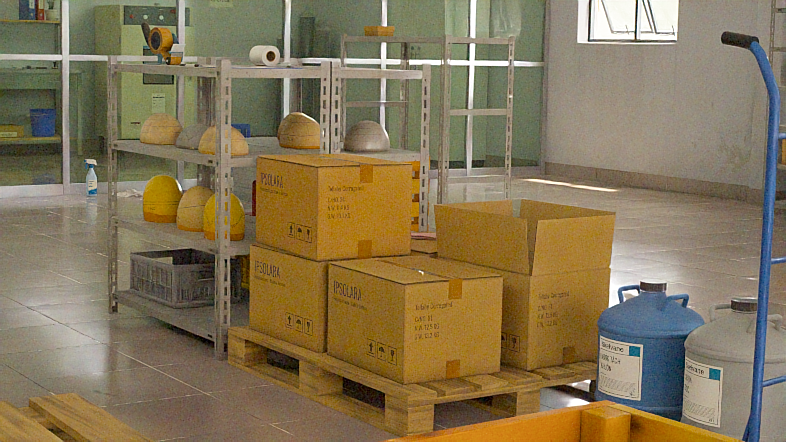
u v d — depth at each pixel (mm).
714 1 10855
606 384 3921
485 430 1399
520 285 4250
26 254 7251
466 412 4252
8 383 4490
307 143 5345
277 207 4622
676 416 3860
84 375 4623
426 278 4090
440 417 4188
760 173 10409
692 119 11118
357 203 4451
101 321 5535
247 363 4740
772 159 3111
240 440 3898
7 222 8533
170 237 5172
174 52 5398
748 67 10605
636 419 1461
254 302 4757
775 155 3111
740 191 10736
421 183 5282
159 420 4087
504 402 4192
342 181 4414
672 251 7852
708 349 3593
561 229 4250
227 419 4116
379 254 4517
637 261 7445
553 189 11305
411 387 4013
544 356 4288
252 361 4750
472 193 10856
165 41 5439
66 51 10016
